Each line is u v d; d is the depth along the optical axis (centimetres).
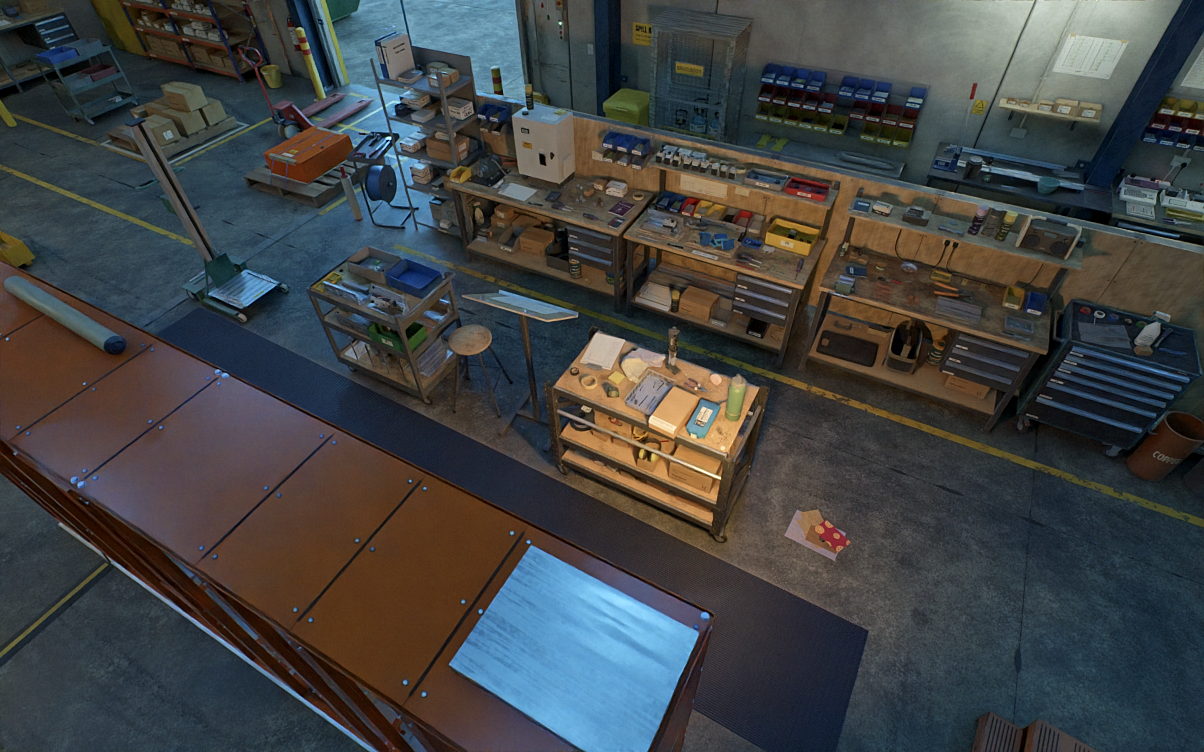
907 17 569.5
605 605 170.7
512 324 578.6
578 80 773.5
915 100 599.7
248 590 179.8
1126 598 386.6
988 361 438.4
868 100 610.1
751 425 386.2
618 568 183.1
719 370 531.3
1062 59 535.1
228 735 344.4
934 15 558.9
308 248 672.5
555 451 440.4
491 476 459.6
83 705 356.9
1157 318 428.3
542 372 534.4
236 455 213.9
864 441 475.5
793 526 426.3
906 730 338.8
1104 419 435.4
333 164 762.5
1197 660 360.4
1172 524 421.2
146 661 373.2
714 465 389.4
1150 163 551.2
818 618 381.7
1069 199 541.0
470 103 590.7
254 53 1032.9
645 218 530.6
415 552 187.0
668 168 503.7
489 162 578.5
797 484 449.9
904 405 499.6
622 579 179.6
